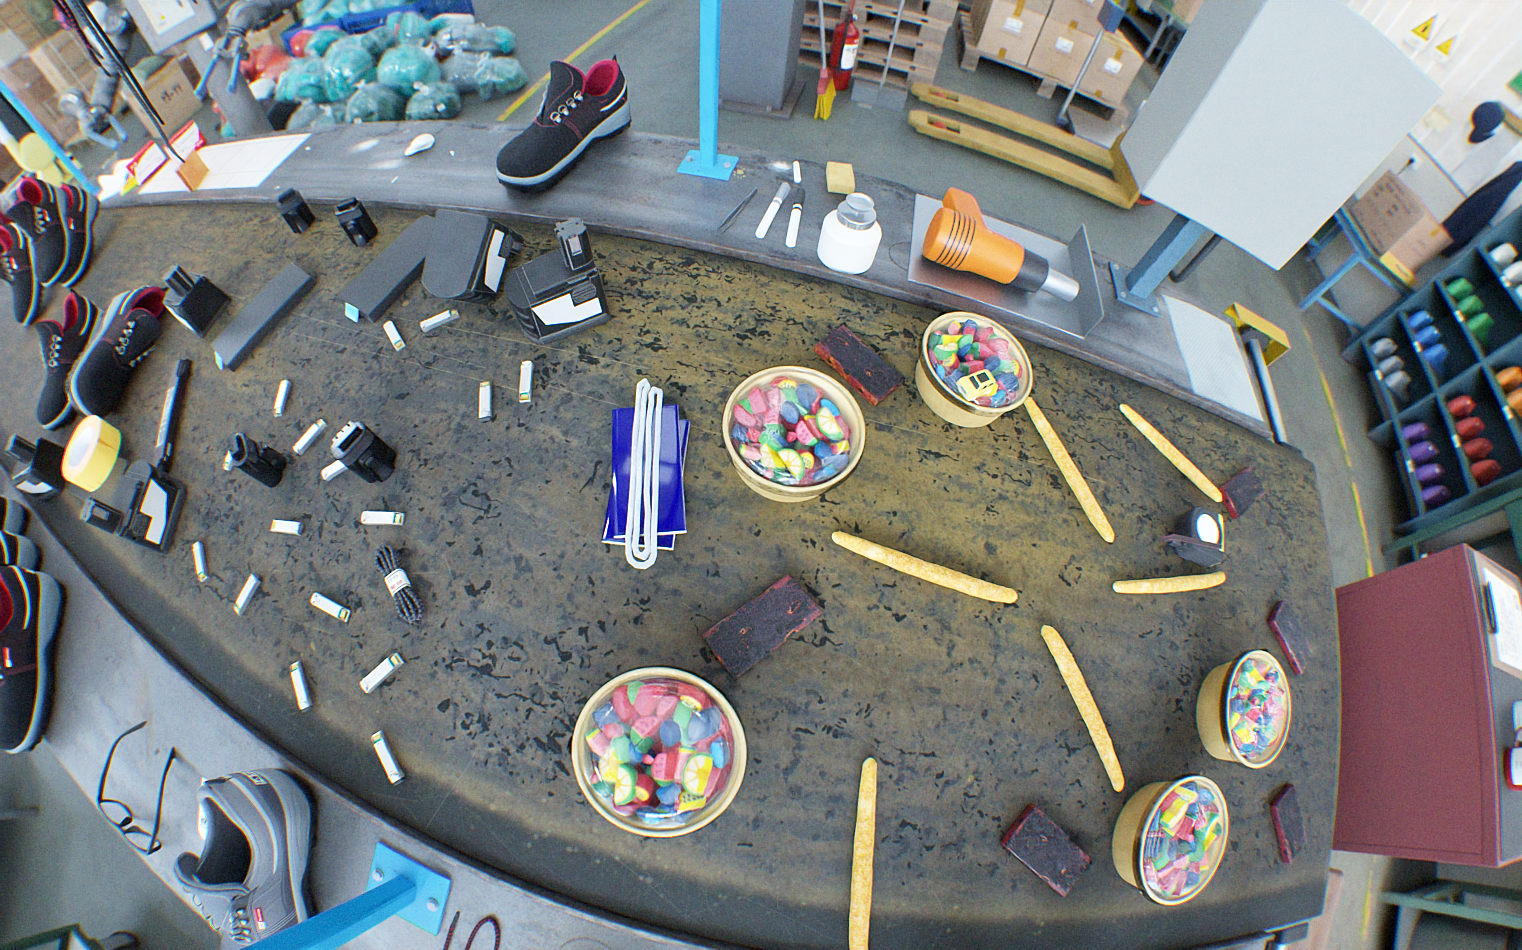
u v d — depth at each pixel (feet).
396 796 1.320
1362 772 1.630
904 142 7.087
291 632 1.499
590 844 1.335
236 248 2.345
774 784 1.457
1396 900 2.226
